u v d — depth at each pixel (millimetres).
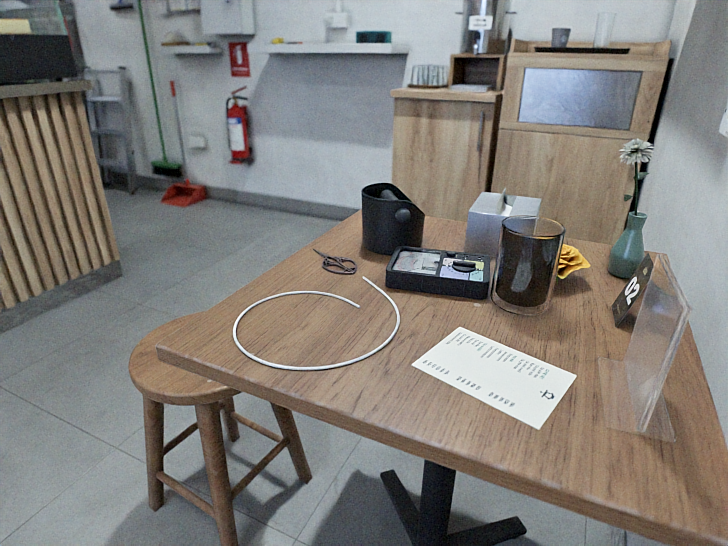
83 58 3368
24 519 1055
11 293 1760
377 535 1034
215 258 2411
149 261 2375
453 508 1097
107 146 3637
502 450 403
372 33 2239
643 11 1860
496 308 625
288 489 1144
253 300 643
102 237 2054
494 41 1964
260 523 1059
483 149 1986
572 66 1675
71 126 1826
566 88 1717
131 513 1077
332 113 2667
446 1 2170
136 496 1119
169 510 1086
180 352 532
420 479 1173
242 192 3200
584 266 671
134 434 1303
